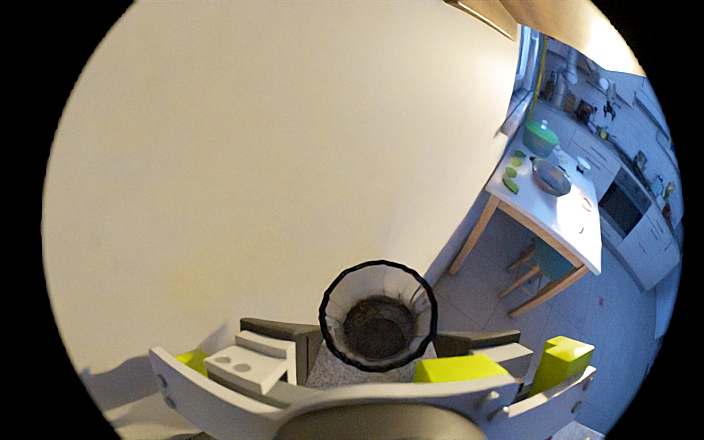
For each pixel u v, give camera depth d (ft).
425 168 0.646
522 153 2.550
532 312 3.224
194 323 0.273
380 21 0.215
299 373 0.222
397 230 0.760
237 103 0.176
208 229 0.233
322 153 0.319
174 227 0.187
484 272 3.994
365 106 0.321
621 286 2.547
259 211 0.289
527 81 2.501
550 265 2.358
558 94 2.913
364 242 0.612
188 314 0.255
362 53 0.243
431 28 0.284
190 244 0.217
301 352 0.237
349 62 0.242
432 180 0.754
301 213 0.360
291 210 0.338
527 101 1.982
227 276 0.297
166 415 0.236
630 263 2.429
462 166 0.991
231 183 0.229
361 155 0.390
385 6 0.195
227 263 0.286
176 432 0.293
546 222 1.755
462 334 0.268
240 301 0.350
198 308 0.270
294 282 0.458
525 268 3.876
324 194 0.378
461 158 0.904
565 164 2.439
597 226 1.592
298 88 0.220
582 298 2.986
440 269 3.630
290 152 0.274
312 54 0.198
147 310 0.178
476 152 1.092
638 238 1.961
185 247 0.212
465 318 3.472
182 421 0.319
